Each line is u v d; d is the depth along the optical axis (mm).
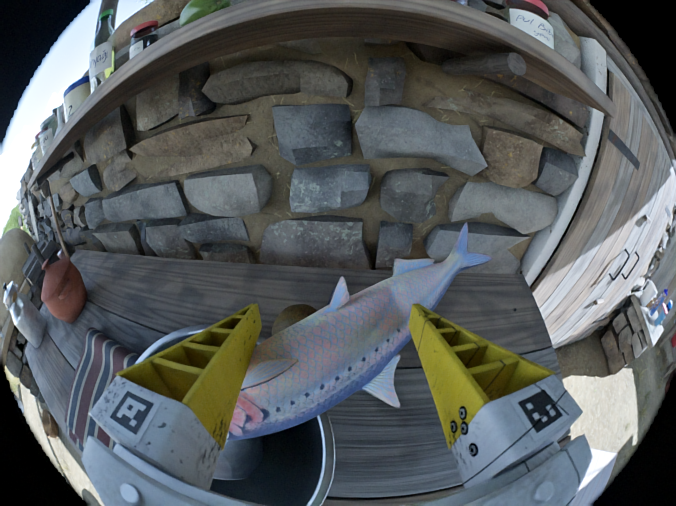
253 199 458
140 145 363
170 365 59
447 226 518
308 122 357
